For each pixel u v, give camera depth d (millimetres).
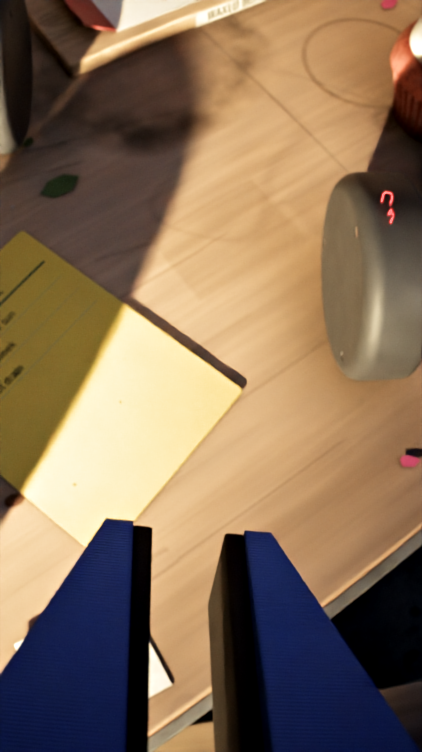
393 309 323
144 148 452
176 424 380
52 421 378
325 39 497
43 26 477
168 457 372
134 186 440
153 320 405
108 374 389
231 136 458
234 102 470
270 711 63
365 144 460
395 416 387
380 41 499
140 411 382
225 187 442
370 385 394
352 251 340
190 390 387
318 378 394
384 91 479
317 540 360
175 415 382
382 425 385
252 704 65
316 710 63
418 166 455
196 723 466
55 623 67
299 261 423
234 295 413
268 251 425
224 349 399
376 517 365
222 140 456
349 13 510
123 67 479
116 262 418
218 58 485
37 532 357
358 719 63
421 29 417
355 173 350
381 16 510
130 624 71
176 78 476
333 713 63
